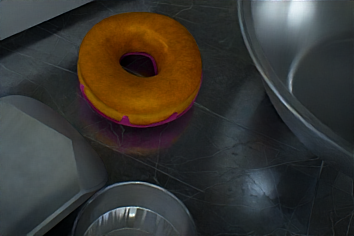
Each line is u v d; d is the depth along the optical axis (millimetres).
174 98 540
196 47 573
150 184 434
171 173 539
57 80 585
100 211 444
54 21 624
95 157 528
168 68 557
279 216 524
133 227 471
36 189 519
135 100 535
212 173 542
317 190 540
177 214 437
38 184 522
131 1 646
